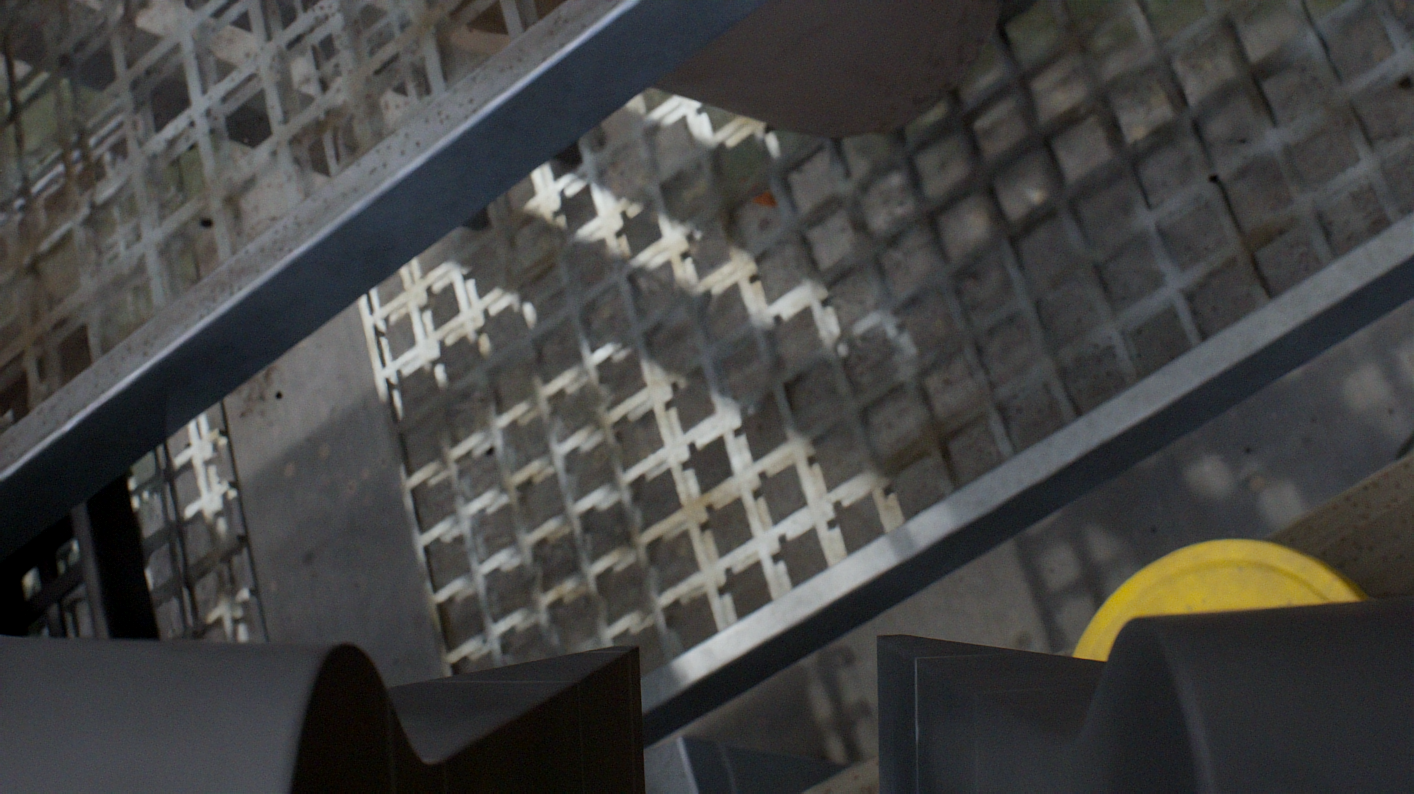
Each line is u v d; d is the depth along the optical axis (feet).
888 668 0.501
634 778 0.505
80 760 0.279
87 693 0.287
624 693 0.497
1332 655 0.287
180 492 5.553
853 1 3.270
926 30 3.400
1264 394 4.016
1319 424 3.941
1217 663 0.286
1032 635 4.140
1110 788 0.317
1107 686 0.317
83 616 5.635
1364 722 0.279
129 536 4.287
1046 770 0.355
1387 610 0.295
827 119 3.477
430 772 0.339
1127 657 0.307
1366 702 0.281
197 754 0.279
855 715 4.302
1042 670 0.435
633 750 0.505
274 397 5.455
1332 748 0.277
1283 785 0.274
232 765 0.278
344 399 5.317
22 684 0.288
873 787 2.482
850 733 4.297
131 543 4.281
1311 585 1.981
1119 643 0.311
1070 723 0.363
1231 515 3.986
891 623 4.316
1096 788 0.324
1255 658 0.286
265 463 5.409
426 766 0.337
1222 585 2.034
